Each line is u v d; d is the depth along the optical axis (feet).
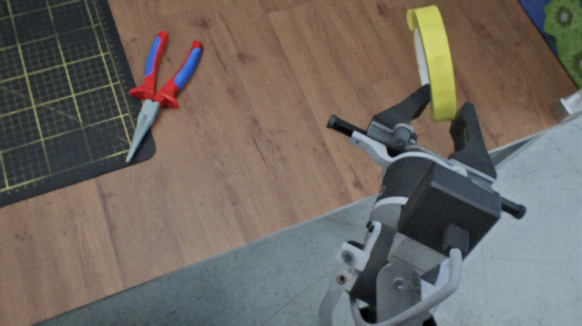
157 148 1.999
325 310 1.031
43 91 2.038
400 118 1.351
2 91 2.021
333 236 4.594
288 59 2.220
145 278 1.801
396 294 0.984
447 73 1.328
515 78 2.296
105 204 1.892
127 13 2.234
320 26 2.306
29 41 2.121
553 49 2.360
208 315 4.226
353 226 4.648
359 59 2.255
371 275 1.015
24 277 1.764
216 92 2.122
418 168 1.194
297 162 2.032
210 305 4.259
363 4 2.379
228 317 4.235
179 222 1.892
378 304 0.987
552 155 5.141
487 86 2.264
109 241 1.840
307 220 1.951
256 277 4.386
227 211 1.926
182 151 2.004
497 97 2.246
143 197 1.916
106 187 1.918
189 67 2.082
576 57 2.249
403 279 0.983
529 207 4.891
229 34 2.242
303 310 4.315
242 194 1.958
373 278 1.015
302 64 2.217
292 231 4.576
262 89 2.148
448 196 0.827
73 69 2.089
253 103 2.118
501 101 2.240
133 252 1.833
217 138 2.040
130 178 1.940
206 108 2.088
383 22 2.349
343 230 4.624
